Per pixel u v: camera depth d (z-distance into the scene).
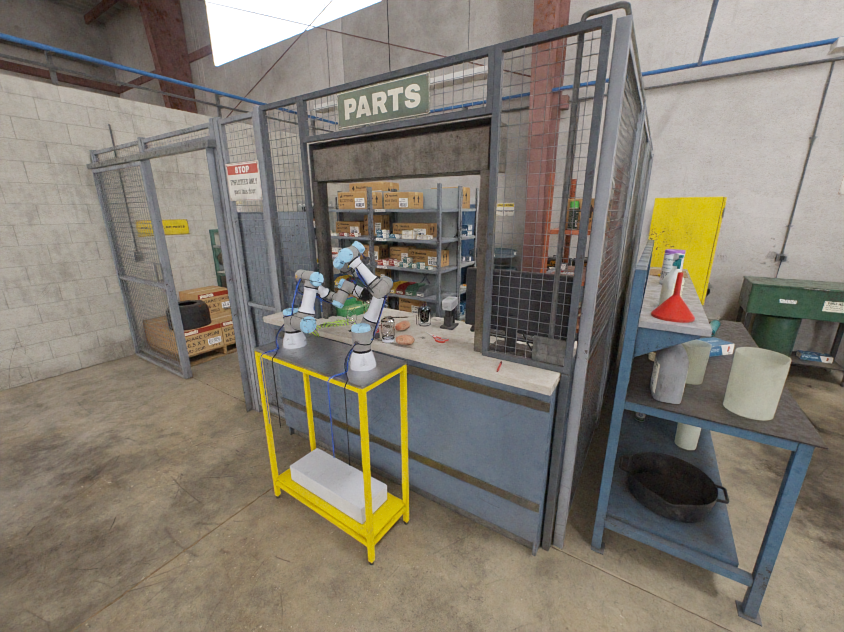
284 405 2.816
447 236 4.175
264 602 1.665
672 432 2.542
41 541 1.982
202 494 2.304
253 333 3.034
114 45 11.028
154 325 3.980
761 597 1.546
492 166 1.599
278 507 2.199
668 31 4.175
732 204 4.223
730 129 4.085
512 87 5.217
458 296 4.280
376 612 1.621
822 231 3.882
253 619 1.596
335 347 1.995
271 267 2.647
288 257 2.534
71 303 4.010
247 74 8.149
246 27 7.741
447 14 5.473
